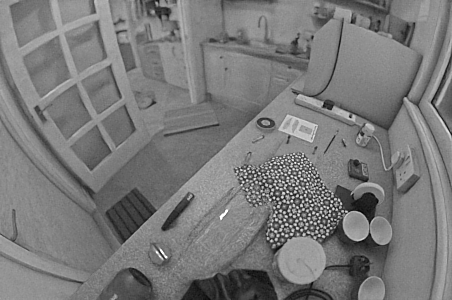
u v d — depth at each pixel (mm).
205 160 1738
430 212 201
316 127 660
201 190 469
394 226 326
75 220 841
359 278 264
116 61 1184
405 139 451
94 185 1362
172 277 302
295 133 633
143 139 1830
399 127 531
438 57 275
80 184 1350
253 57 1696
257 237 373
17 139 528
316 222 380
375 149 565
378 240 310
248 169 504
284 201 425
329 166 516
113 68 1189
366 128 530
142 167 1675
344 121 680
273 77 1712
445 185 189
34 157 673
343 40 568
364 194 357
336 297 245
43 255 301
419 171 306
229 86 2157
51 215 572
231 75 2031
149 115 2365
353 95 694
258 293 246
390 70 501
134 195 1428
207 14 1801
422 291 101
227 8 1895
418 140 355
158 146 1894
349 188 451
